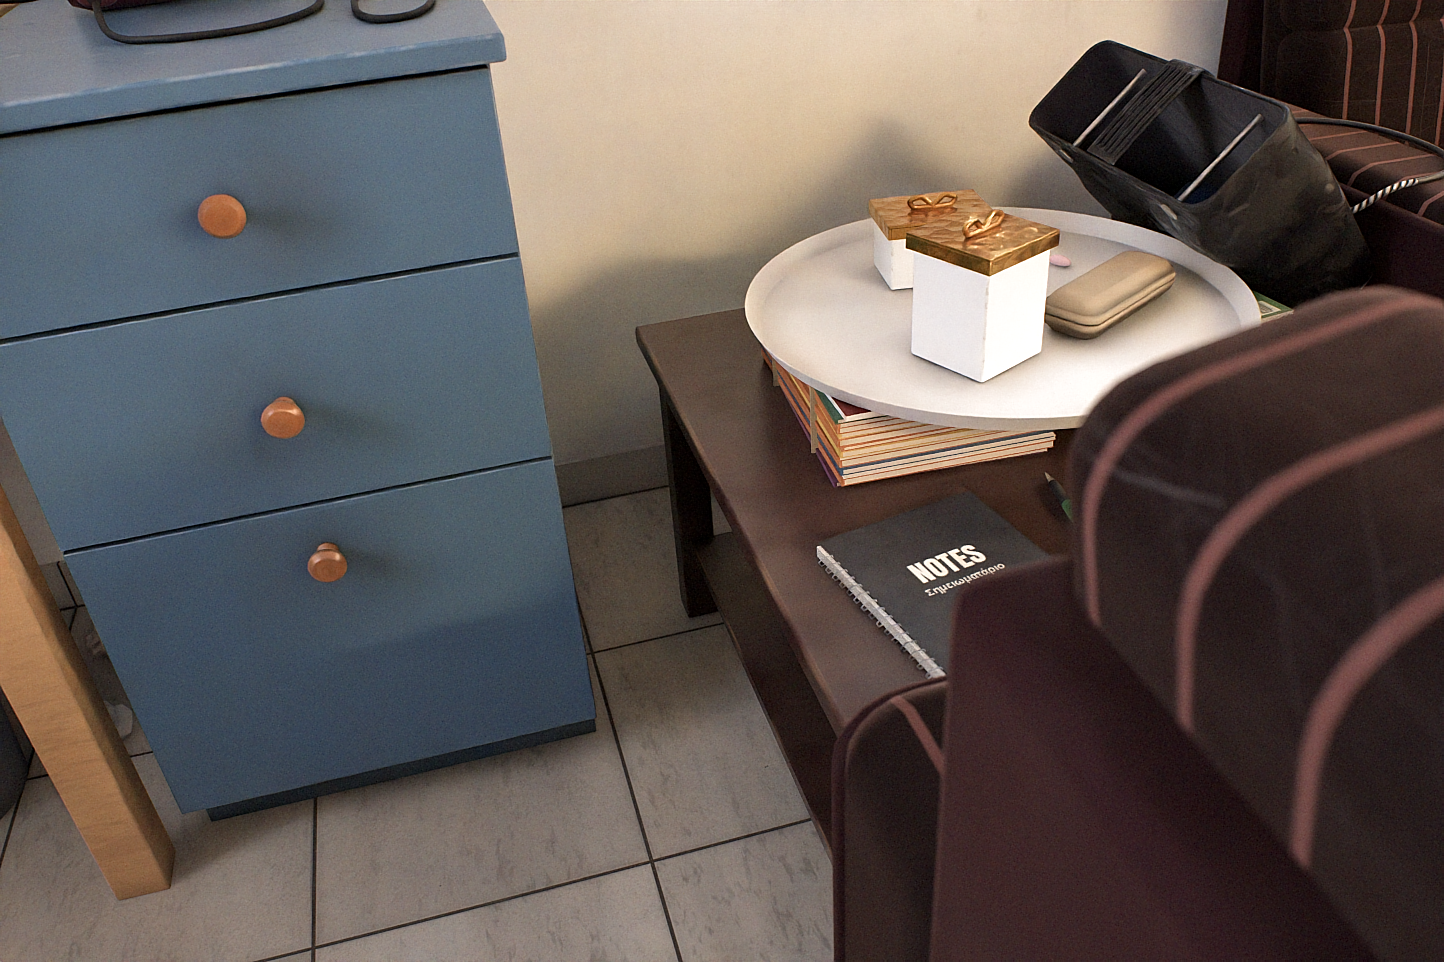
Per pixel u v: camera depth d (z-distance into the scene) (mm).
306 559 1064
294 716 1150
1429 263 1151
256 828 1269
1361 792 260
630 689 1422
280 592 1074
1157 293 1116
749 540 985
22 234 856
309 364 970
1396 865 255
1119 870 325
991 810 413
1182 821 314
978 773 419
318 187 899
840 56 1536
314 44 881
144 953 1138
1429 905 247
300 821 1274
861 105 1579
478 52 869
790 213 1633
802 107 1558
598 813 1259
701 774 1298
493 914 1157
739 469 1079
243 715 1133
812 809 1085
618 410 1720
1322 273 1159
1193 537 313
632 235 1586
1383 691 255
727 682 1422
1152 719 346
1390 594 264
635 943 1119
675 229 1599
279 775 1183
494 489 1080
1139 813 321
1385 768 252
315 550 1062
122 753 1148
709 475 1084
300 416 962
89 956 1138
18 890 1212
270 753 1166
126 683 1079
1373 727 256
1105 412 357
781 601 913
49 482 960
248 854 1238
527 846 1227
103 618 1038
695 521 1450
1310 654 274
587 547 1678
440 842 1238
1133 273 1099
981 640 396
